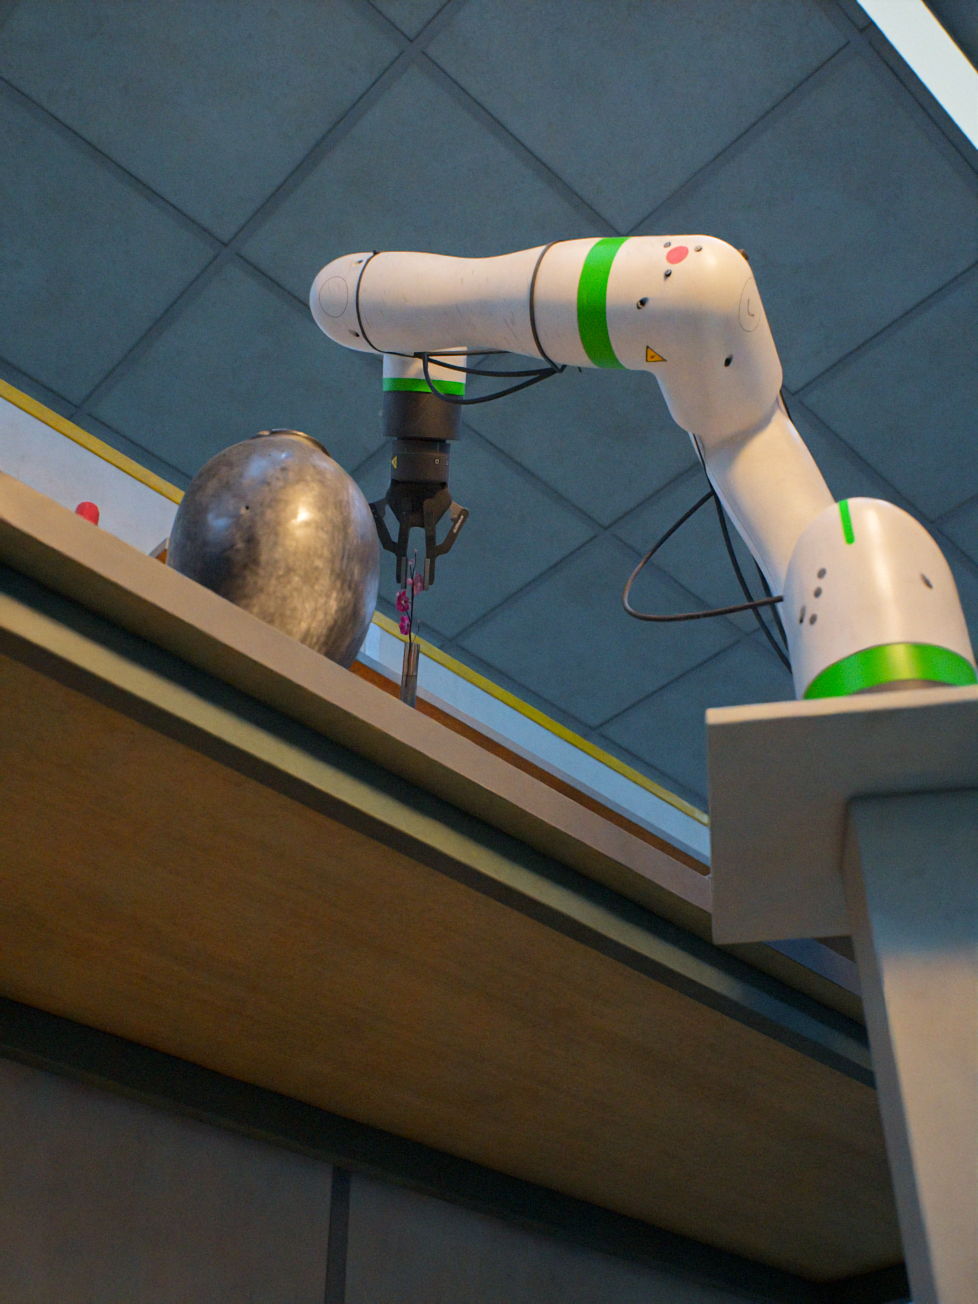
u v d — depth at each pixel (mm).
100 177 2853
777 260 3013
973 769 949
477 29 2622
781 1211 2101
